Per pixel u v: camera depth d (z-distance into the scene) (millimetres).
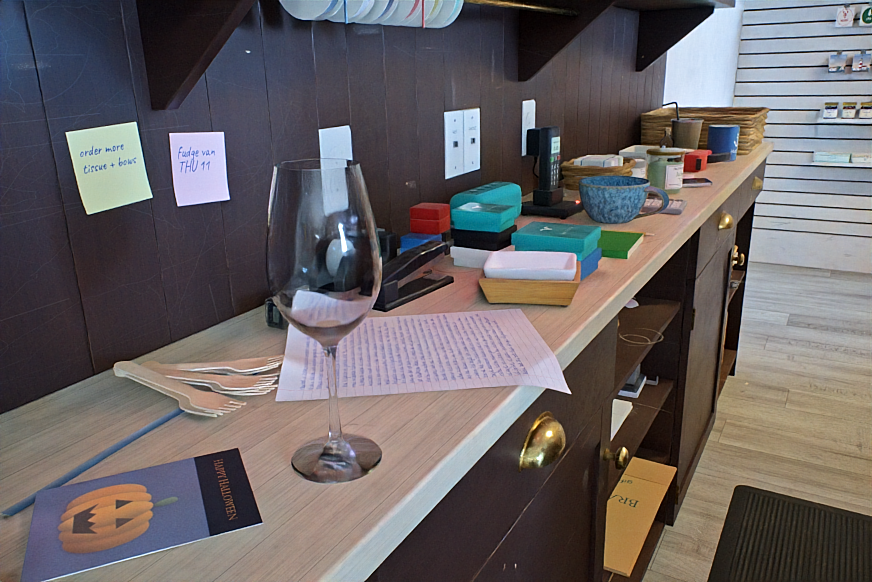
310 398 653
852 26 3805
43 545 459
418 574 570
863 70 3775
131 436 592
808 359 2947
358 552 455
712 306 1914
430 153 1229
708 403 2119
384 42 1068
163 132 747
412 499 509
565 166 1665
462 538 637
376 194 1103
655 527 1739
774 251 4293
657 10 2197
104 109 686
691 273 1563
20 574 438
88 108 672
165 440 589
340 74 987
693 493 2058
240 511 487
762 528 1896
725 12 3550
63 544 459
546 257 943
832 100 3938
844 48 3848
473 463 596
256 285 898
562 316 853
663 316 1493
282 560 443
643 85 2384
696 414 1924
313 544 457
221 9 651
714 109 2557
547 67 1636
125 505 498
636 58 2265
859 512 1964
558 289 870
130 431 605
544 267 941
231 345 786
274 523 479
